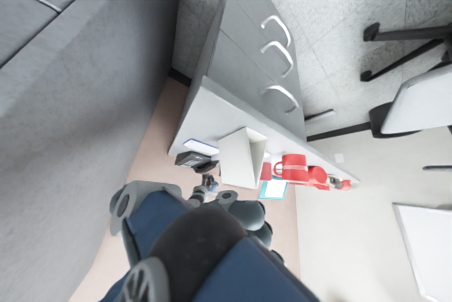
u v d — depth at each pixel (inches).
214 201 3.89
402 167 36.26
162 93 30.57
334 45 23.58
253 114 7.75
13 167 4.71
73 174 8.24
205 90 5.81
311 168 19.07
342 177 27.36
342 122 48.23
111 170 14.57
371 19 19.36
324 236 47.71
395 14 18.43
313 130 57.69
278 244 46.09
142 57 13.31
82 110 7.30
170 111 30.90
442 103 14.83
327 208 49.30
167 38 20.72
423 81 13.10
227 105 6.72
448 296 26.04
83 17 5.78
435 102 14.85
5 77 4.13
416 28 19.55
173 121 30.85
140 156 25.12
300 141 11.72
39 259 7.46
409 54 20.71
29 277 7.09
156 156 26.92
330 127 53.06
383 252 35.14
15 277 6.18
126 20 8.68
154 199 2.17
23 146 4.83
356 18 19.51
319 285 45.04
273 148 13.20
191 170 31.15
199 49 27.85
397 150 37.91
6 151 4.35
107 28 7.20
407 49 22.46
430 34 17.34
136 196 2.13
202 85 5.67
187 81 35.66
